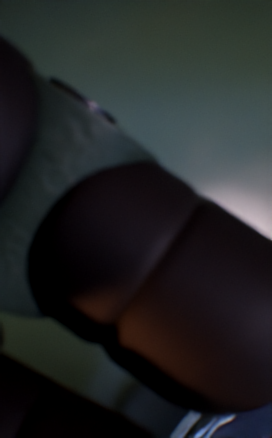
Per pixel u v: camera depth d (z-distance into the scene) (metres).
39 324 0.083
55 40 0.086
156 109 0.091
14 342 0.082
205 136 0.093
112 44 0.089
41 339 0.083
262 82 0.097
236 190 0.094
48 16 0.086
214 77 0.094
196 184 0.092
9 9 0.084
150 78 0.091
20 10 0.085
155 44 0.091
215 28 0.095
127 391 0.086
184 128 0.092
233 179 0.094
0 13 0.084
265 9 0.098
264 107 0.097
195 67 0.093
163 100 0.091
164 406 0.088
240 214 0.094
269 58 0.098
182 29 0.093
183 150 0.092
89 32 0.088
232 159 0.094
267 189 0.096
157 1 0.092
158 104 0.091
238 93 0.095
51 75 0.086
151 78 0.091
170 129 0.091
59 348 0.084
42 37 0.086
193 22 0.094
